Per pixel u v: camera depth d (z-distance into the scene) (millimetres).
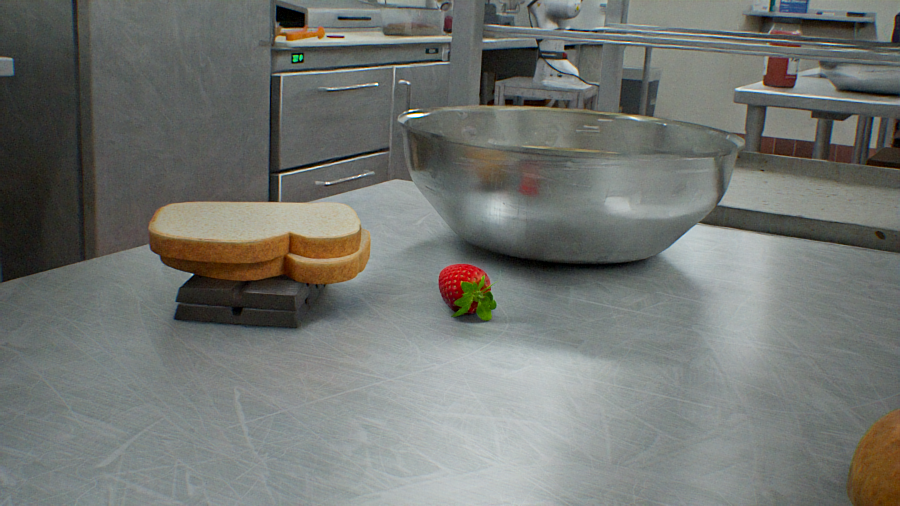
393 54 3883
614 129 962
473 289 651
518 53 5120
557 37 1129
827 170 1467
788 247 905
